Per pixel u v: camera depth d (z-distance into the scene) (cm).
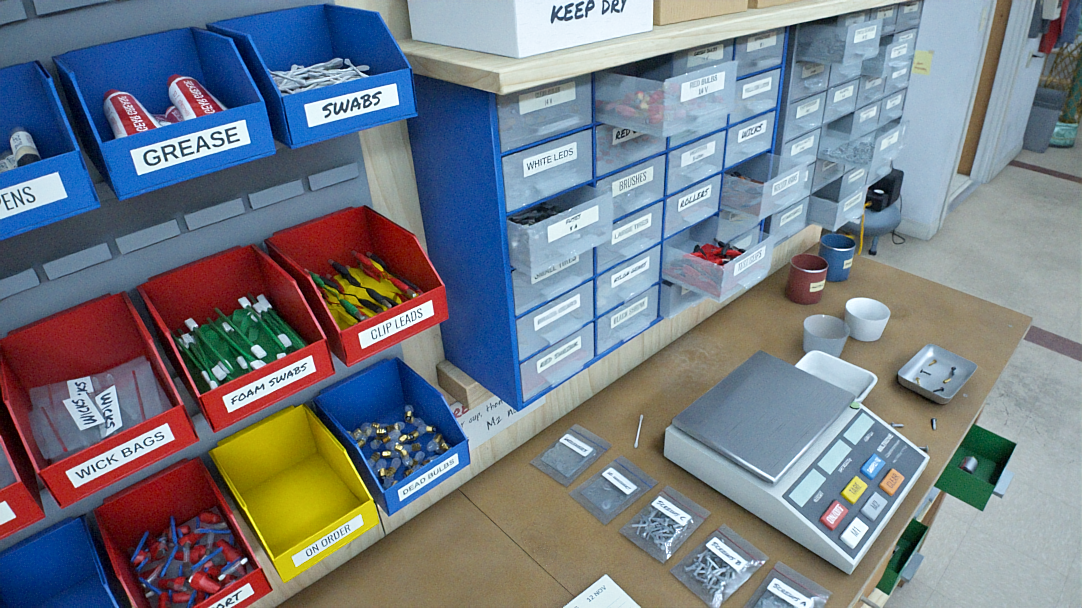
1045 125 458.6
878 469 86.1
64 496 40.5
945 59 305.4
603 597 76.1
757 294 135.4
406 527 86.7
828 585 76.5
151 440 43.8
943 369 109.7
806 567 79.0
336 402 70.5
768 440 87.3
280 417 66.0
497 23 50.7
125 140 36.2
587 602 75.6
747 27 67.4
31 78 40.9
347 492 66.4
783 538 83.0
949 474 108.4
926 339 119.3
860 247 320.2
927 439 96.9
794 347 118.9
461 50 54.9
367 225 65.3
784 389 96.3
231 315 57.9
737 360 116.1
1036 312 283.4
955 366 110.0
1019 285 304.4
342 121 45.7
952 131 316.6
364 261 62.2
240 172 55.4
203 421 60.4
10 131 41.1
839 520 79.2
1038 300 292.0
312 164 59.9
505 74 47.7
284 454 68.2
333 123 45.3
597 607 75.0
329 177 60.8
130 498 57.1
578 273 72.6
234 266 57.0
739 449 86.1
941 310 127.6
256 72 43.5
